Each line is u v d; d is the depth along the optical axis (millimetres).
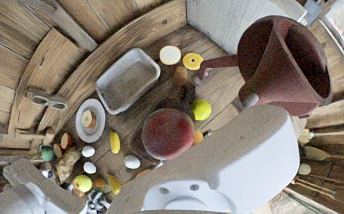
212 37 385
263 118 63
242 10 193
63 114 388
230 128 94
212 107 371
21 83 138
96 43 291
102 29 305
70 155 349
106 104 360
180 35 437
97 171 384
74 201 133
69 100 367
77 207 122
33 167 112
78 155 373
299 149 925
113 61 391
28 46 122
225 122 357
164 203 62
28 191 50
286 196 858
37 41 143
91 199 331
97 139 407
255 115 78
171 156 134
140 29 344
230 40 320
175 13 359
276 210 835
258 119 70
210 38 399
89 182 352
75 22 182
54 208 78
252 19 191
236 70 381
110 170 378
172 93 397
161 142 128
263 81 96
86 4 186
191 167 85
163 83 407
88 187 337
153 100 401
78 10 184
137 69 427
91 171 354
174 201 59
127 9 296
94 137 391
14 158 180
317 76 52
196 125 368
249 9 174
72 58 307
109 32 336
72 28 190
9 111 146
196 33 430
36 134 277
